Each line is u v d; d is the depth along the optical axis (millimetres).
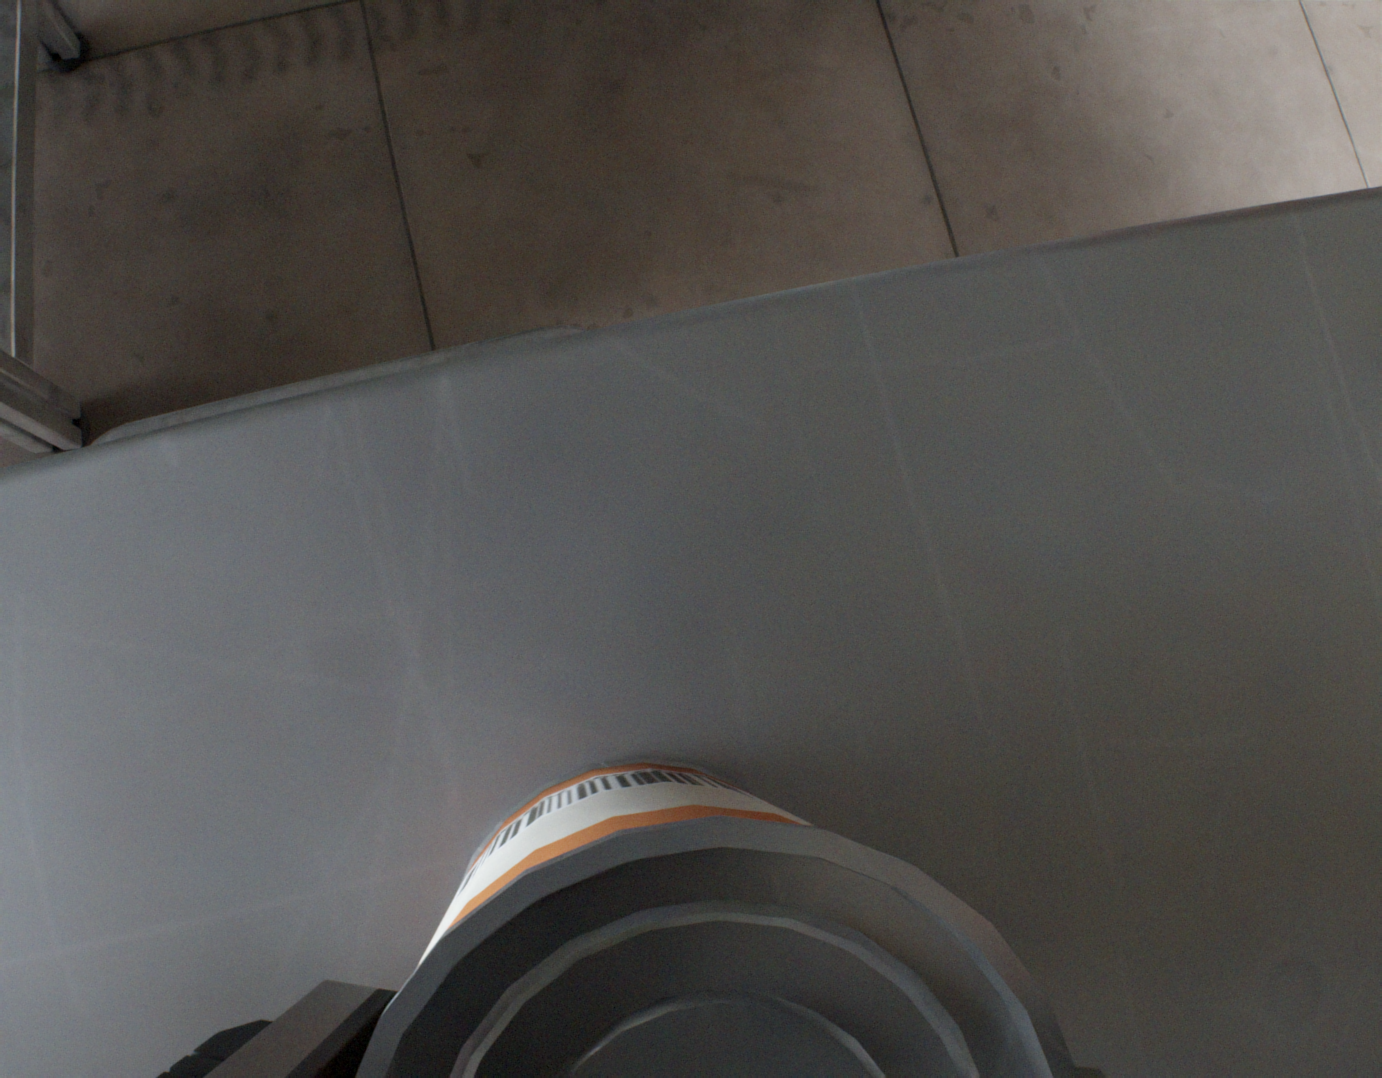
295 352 923
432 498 168
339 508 167
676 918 83
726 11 1000
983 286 182
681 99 985
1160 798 176
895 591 175
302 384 253
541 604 169
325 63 953
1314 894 178
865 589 174
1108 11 1047
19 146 785
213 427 166
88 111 924
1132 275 186
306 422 168
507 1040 81
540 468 171
